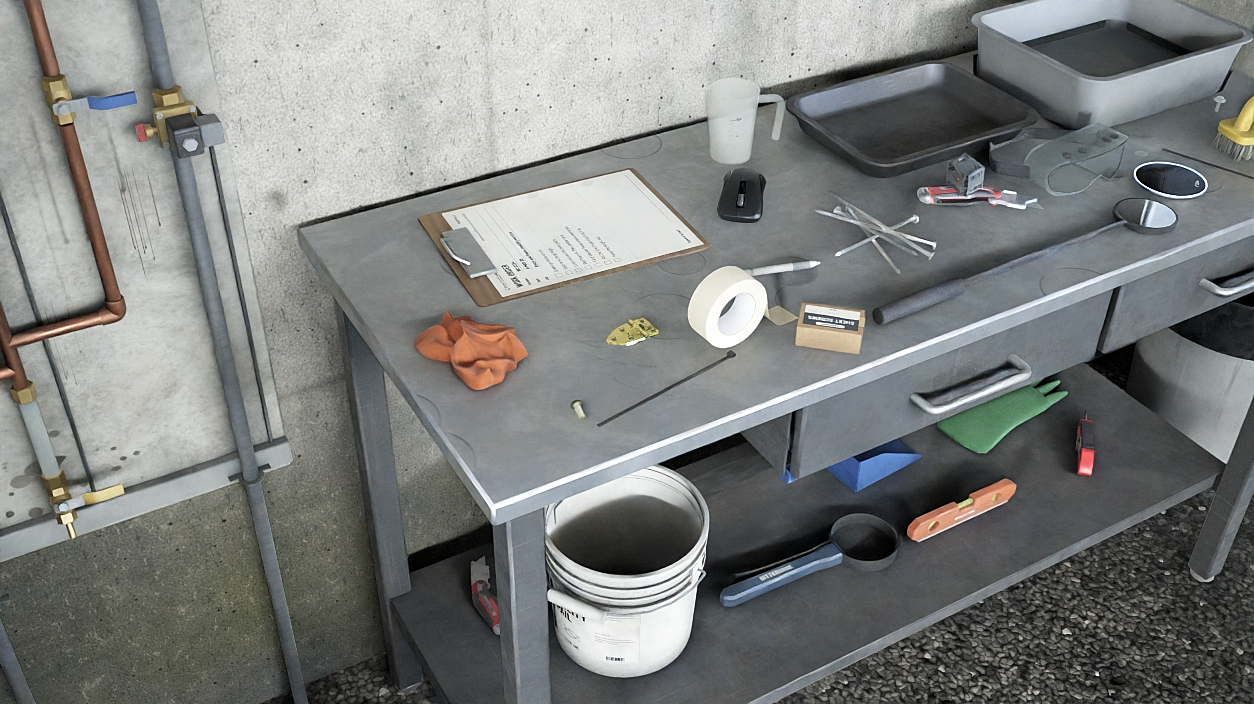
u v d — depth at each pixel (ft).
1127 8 7.086
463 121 5.793
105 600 6.210
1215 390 8.336
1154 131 6.353
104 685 6.492
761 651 6.488
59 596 6.061
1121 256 5.443
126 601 6.278
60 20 4.660
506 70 5.765
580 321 5.029
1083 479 7.528
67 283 5.209
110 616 6.277
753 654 6.472
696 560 6.035
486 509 4.260
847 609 6.715
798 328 4.865
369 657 7.384
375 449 6.137
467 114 5.784
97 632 6.289
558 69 5.902
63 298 5.235
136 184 5.134
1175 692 7.285
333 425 6.346
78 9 4.671
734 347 4.905
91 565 6.059
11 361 5.120
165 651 6.577
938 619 6.770
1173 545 8.205
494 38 5.647
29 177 4.905
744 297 4.904
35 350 5.294
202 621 6.595
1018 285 5.260
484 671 6.370
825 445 5.072
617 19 5.919
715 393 4.682
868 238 5.457
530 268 5.301
